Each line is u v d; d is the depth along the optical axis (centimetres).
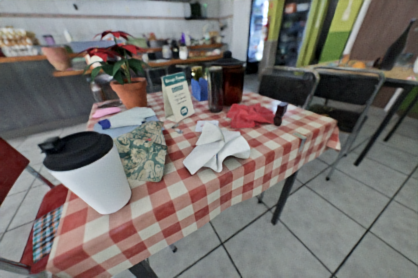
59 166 18.6
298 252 81.6
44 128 211.1
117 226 24.8
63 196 65.0
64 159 18.9
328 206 102.8
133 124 53.7
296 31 648.4
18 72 176.3
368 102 88.7
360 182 118.2
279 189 116.0
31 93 189.4
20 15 284.9
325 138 53.6
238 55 457.3
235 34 441.5
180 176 33.4
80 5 316.1
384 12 199.3
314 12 370.0
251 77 457.5
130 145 36.7
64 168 18.7
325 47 258.9
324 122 51.4
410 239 84.5
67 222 25.7
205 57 242.2
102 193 23.3
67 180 19.9
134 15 366.0
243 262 79.0
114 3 339.7
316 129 47.8
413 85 93.3
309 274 73.9
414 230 88.2
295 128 48.8
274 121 49.2
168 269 77.9
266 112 58.0
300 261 78.3
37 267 44.8
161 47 237.3
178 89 54.7
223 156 32.8
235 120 53.5
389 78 98.3
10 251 88.0
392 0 191.1
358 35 226.3
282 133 46.6
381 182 117.4
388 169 128.2
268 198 109.9
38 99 195.0
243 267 77.2
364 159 139.6
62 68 175.5
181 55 231.3
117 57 215.9
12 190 126.4
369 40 218.3
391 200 104.5
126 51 57.0
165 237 30.6
